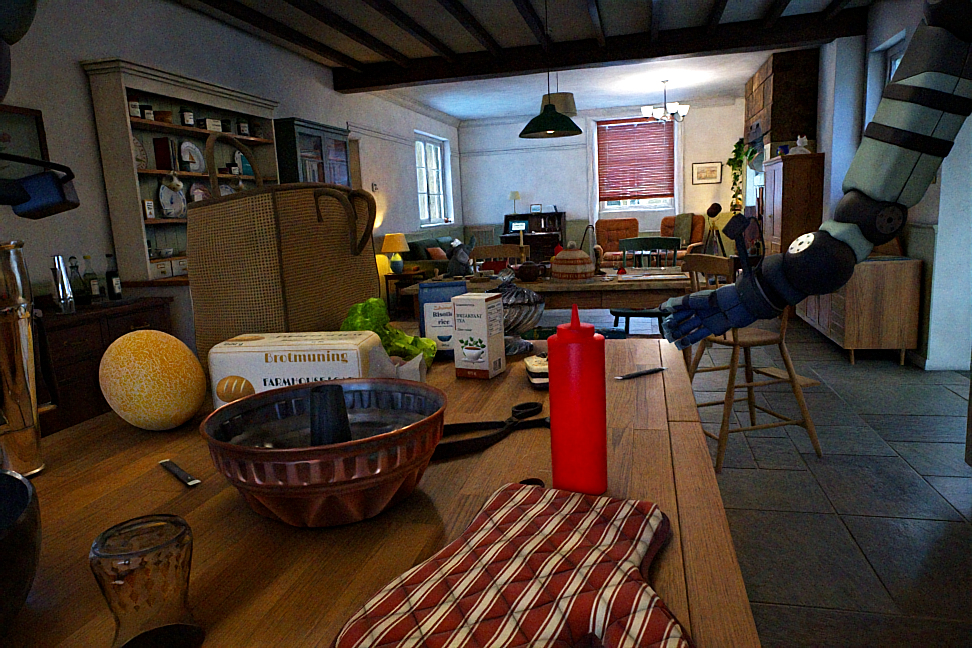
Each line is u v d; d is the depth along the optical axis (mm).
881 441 3170
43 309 3345
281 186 1075
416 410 745
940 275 4240
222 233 1067
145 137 4044
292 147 5214
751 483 2785
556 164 10828
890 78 5356
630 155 10813
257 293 1072
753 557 2214
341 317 1252
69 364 3003
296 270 1116
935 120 659
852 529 2362
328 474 559
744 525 2432
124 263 3817
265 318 1080
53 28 3483
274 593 514
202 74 4653
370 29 5316
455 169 10965
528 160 10922
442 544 576
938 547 2220
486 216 11256
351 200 1291
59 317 2993
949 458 2934
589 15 5262
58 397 849
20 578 457
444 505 653
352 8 4755
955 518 2407
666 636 395
